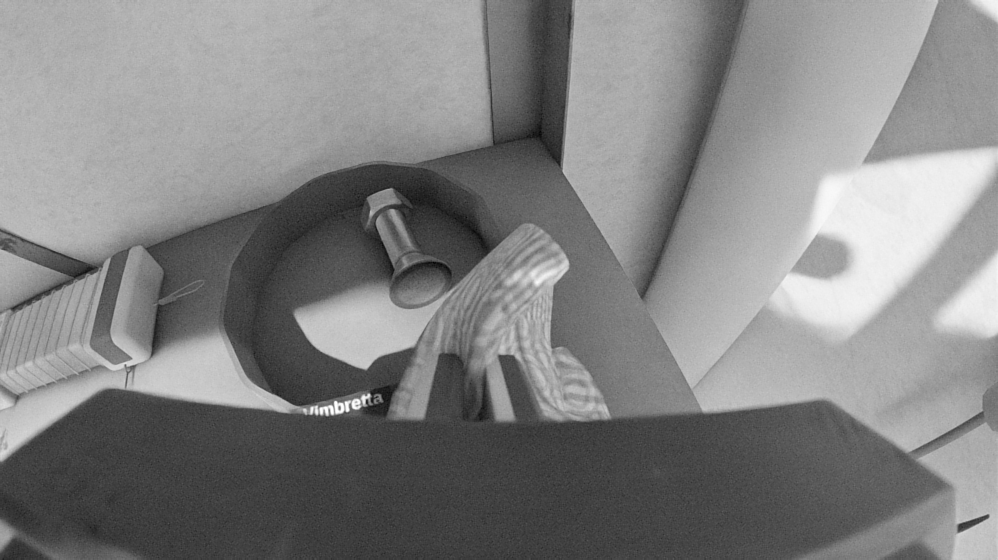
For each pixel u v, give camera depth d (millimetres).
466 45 198
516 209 213
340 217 215
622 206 338
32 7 89
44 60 112
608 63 229
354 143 223
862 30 123
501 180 226
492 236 175
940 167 165
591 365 162
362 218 195
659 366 160
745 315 304
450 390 77
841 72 143
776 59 165
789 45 154
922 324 201
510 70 211
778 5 148
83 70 128
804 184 196
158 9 128
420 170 198
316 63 180
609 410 151
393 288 163
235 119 186
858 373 267
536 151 240
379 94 205
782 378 363
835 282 278
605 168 298
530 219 208
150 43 138
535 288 97
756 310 305
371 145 228
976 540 135
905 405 220
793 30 148
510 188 222
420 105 218
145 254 181
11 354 140
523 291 96
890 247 220
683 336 347
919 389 207
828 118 162
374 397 120
